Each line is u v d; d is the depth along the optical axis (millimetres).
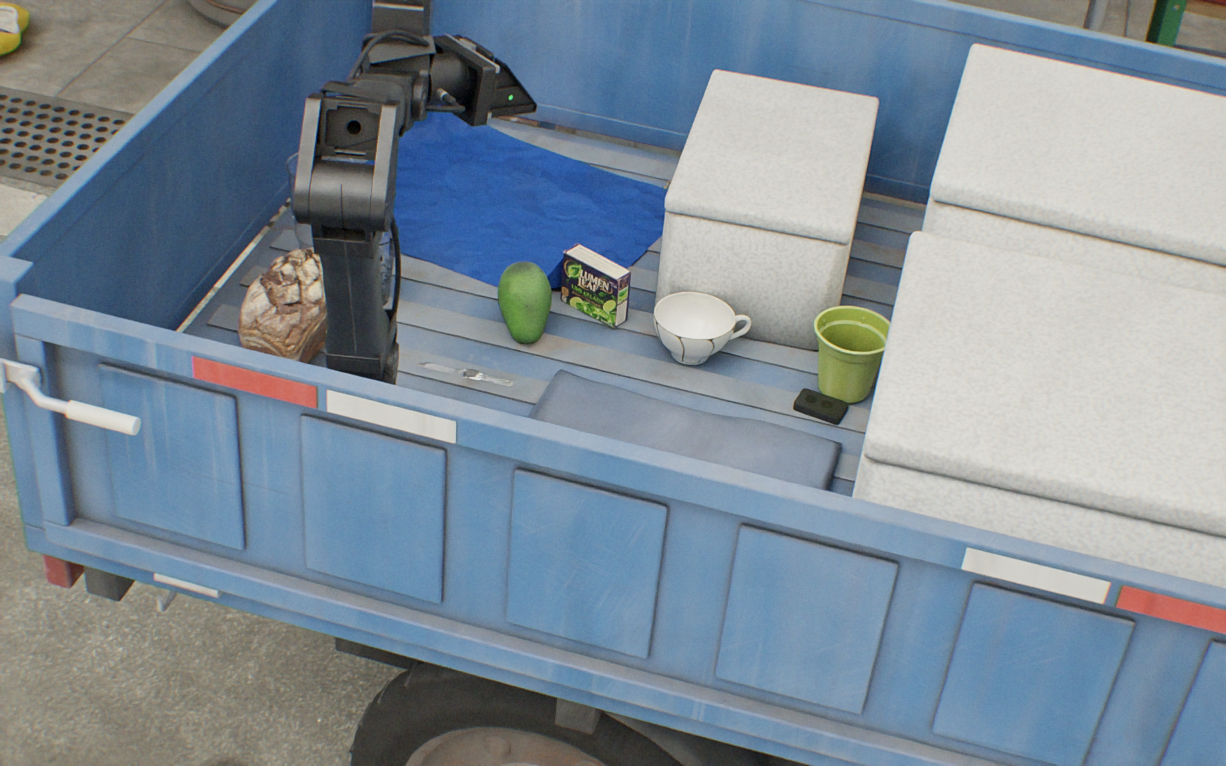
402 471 1631
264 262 2252
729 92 2315
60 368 1689
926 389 1642
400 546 1688
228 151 2135
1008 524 1601
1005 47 2307
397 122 1693
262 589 1761
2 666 2422
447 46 2036
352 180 1672
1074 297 1783
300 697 2426
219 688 2426
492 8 2485
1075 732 1586
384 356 1872
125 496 1757
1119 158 2017
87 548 1801
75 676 2420
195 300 2143
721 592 1616
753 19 2385
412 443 1611
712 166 2163
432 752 2012
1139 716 1563
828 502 1506
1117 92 2147
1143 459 1586
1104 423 1623
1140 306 1780
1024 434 1601
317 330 2057
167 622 2514
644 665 1698
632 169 2494
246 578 1759
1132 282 1814
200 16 3975
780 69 2417
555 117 2558
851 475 2008
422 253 2290
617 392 2068
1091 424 1620
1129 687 1547
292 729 2380
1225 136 2083
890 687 1626
